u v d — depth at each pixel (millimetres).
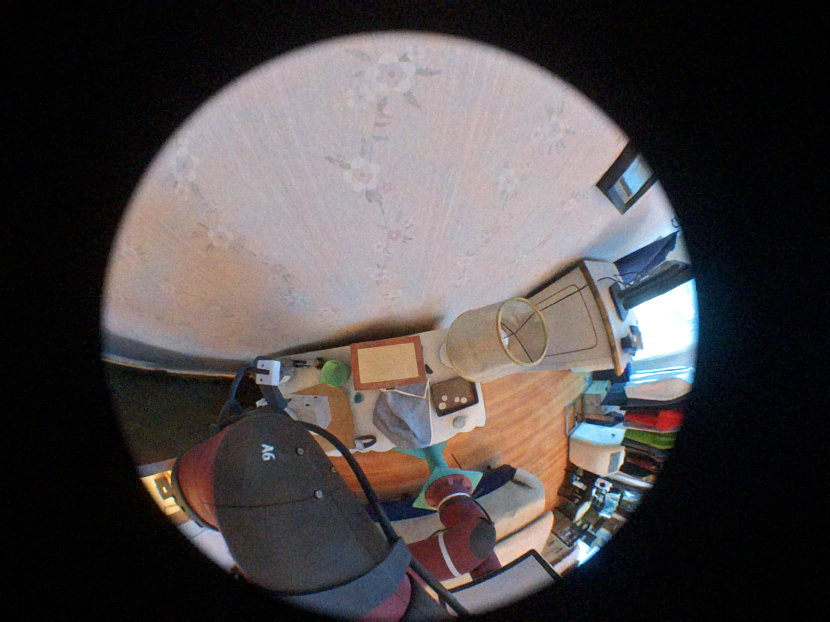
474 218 176
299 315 333
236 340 340
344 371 531
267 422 58
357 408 503
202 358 366
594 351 299
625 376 649
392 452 1094
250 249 127
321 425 203
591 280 267
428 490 412
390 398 499
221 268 124
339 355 553
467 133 65
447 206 153
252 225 103
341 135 60
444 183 122
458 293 445
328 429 473
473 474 434
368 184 112
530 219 173
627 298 159
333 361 493
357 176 101
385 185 117
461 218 175
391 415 496
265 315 280
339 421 481
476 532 146
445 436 475
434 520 549
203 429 211
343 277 251
